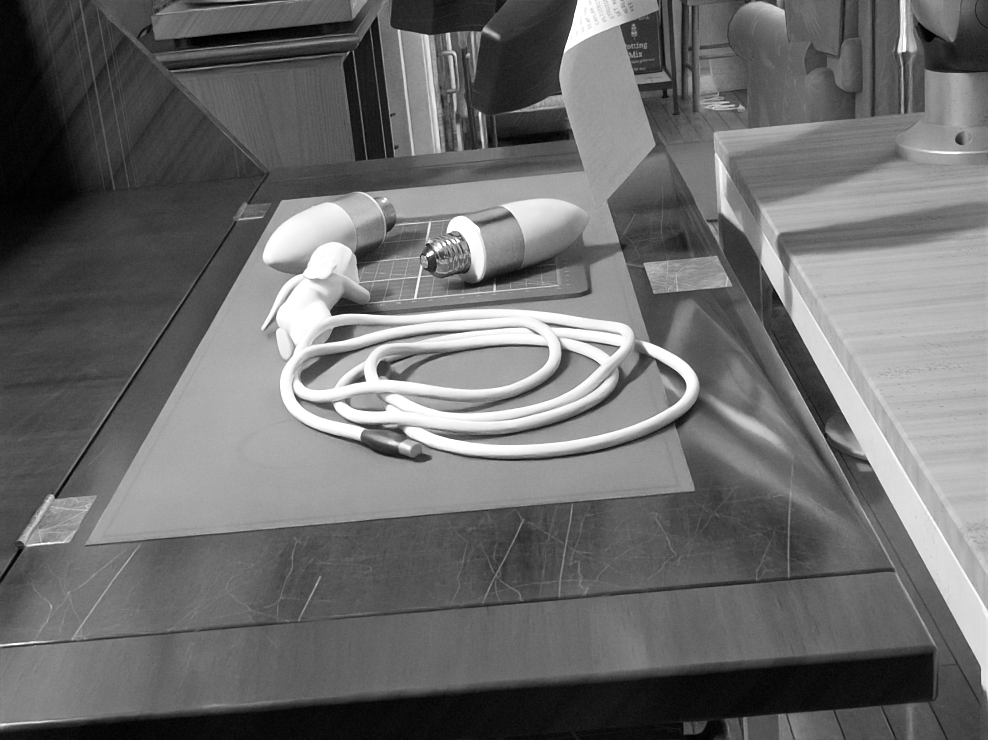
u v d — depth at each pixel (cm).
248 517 67.9
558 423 74.9
